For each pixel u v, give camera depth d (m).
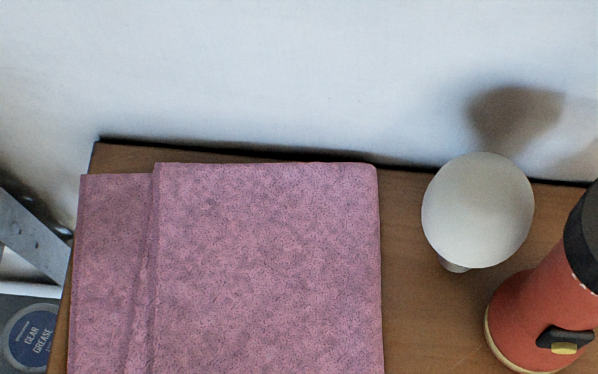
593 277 0.288
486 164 0.367
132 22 0.359
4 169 0.553
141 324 0.441
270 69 0.389
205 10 0.345
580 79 0.373
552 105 0.399
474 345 0.451
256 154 0.490
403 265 0.464
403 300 0.458
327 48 0.366
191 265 0.449
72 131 0.481
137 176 0.468
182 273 0.448
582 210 0.282
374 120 0.432
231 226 0.457
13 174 0.561
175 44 0.374
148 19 0.355
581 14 0.324
